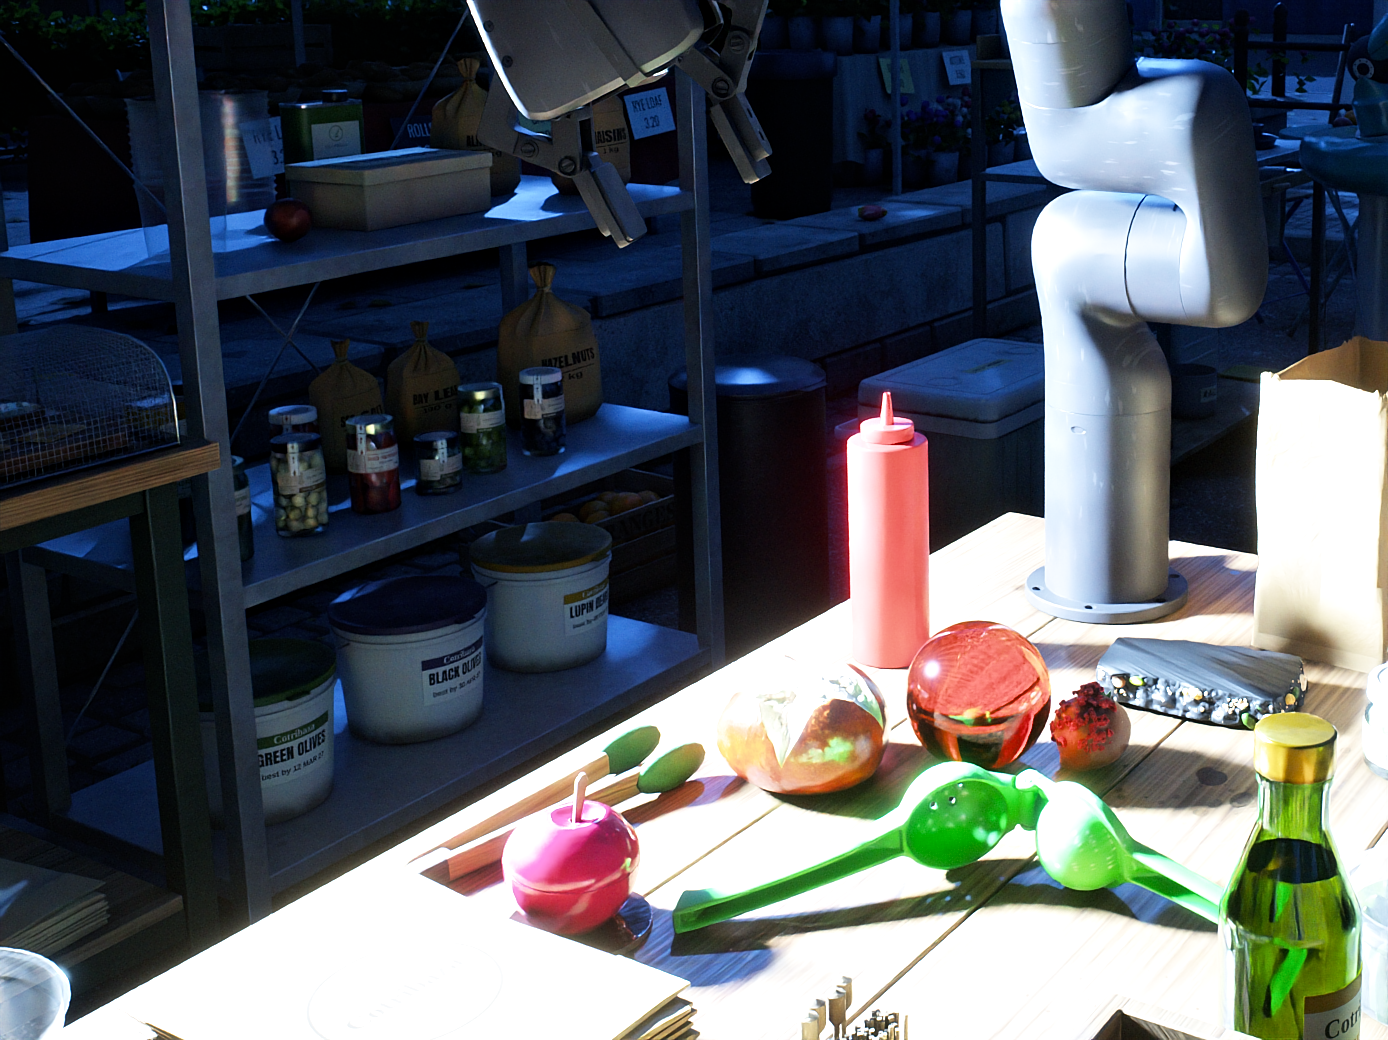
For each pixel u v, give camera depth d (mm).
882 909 923
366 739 2733
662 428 3002
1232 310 1254
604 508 3936
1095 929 903
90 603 3401
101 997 2343
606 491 4028
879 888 944
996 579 1408
